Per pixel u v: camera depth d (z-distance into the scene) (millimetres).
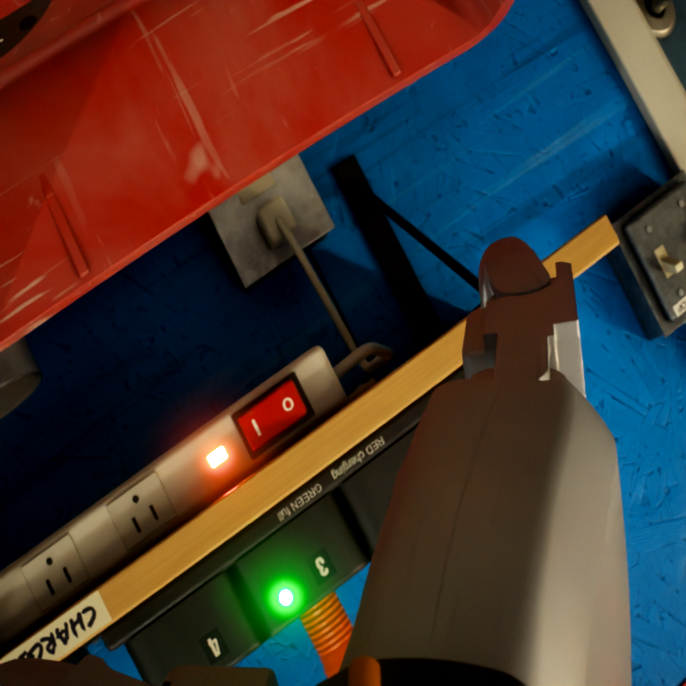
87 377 765
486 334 193
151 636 525
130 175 466
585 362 845
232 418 512
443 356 523
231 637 533
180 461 505
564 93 884
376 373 809
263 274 768
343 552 552
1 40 343
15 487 740
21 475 742
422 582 133
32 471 745
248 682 159
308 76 496
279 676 755
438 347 523
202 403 779
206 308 792
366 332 813
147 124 472
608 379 846
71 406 759
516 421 153
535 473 141
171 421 772
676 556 833
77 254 453
